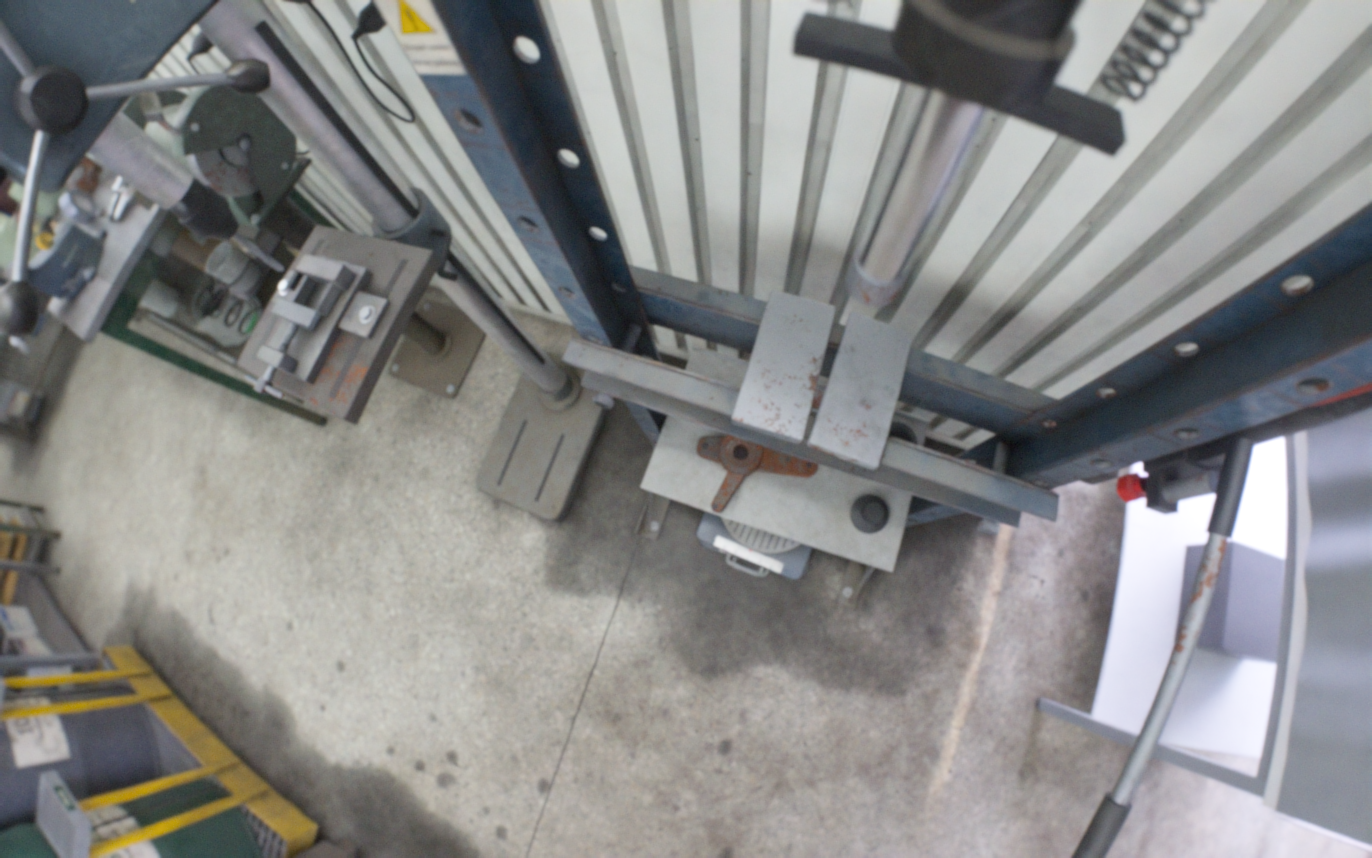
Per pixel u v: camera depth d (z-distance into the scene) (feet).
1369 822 0.925
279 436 5.147
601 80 2.038
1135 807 3.486
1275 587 2.869
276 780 3.916
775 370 1.967
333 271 1.874
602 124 2.322
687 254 3.271
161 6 0.769
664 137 2.293
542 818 3.856
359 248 2.098
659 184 2.661
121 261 2.465
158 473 5.102
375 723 4.140
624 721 4.127
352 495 4.877
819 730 4.026
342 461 5.003
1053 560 4.332
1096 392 1.543
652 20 1.664
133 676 3.823
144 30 0.759
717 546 4.359
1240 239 1.474
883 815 3.743
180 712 3.902
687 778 3.949
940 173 0.809
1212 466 1.116
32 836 1.541
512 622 4.432
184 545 4.771
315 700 4.205
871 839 3.679
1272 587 2.873
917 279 2.652
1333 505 1.694
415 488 4.870
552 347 5.267
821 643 4.262
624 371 2.069
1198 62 1.001
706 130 2.166
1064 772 3.699
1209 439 1.035
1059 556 4.338
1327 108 0.848
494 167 1.111
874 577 4.411
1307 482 1.887
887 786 3.825
